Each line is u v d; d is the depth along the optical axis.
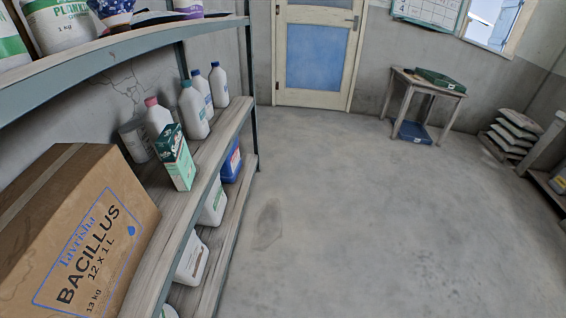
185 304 0.612
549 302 0.475
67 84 0.133
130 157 0.632
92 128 0.475
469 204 1.106
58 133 0.354
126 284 0.300
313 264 0.890
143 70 0.664
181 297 0.631
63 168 0.239
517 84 1.316
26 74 0.089
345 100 2.020
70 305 0.167
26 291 0.113
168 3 0.674
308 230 1.037
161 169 0.585
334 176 1.349
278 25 1.578
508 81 1.340
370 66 1.708
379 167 1.422
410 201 1.165
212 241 0.834
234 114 0.858
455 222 1.006
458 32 1.230
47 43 0.162
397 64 1.630
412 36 1.404
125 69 0.567
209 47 1.194
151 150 0.623
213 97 0.871
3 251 0.114
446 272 0.774
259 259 0.910
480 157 1.560
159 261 0.362
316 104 2.110
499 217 0.982
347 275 0.838
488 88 1.483
